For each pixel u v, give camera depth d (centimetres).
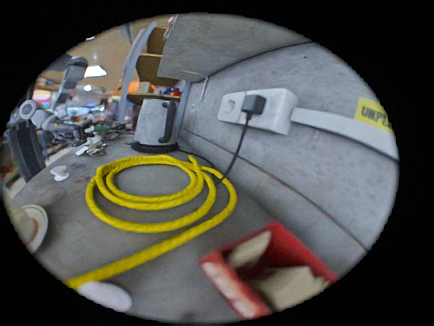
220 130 34.6
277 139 18.2
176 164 30.5
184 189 20.0
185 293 5.0
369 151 5.1
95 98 355.2
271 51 11.3
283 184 16.0
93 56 58.1
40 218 6.1
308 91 10.4
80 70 19.7
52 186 12.7
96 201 14.0
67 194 12.8
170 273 7.2
